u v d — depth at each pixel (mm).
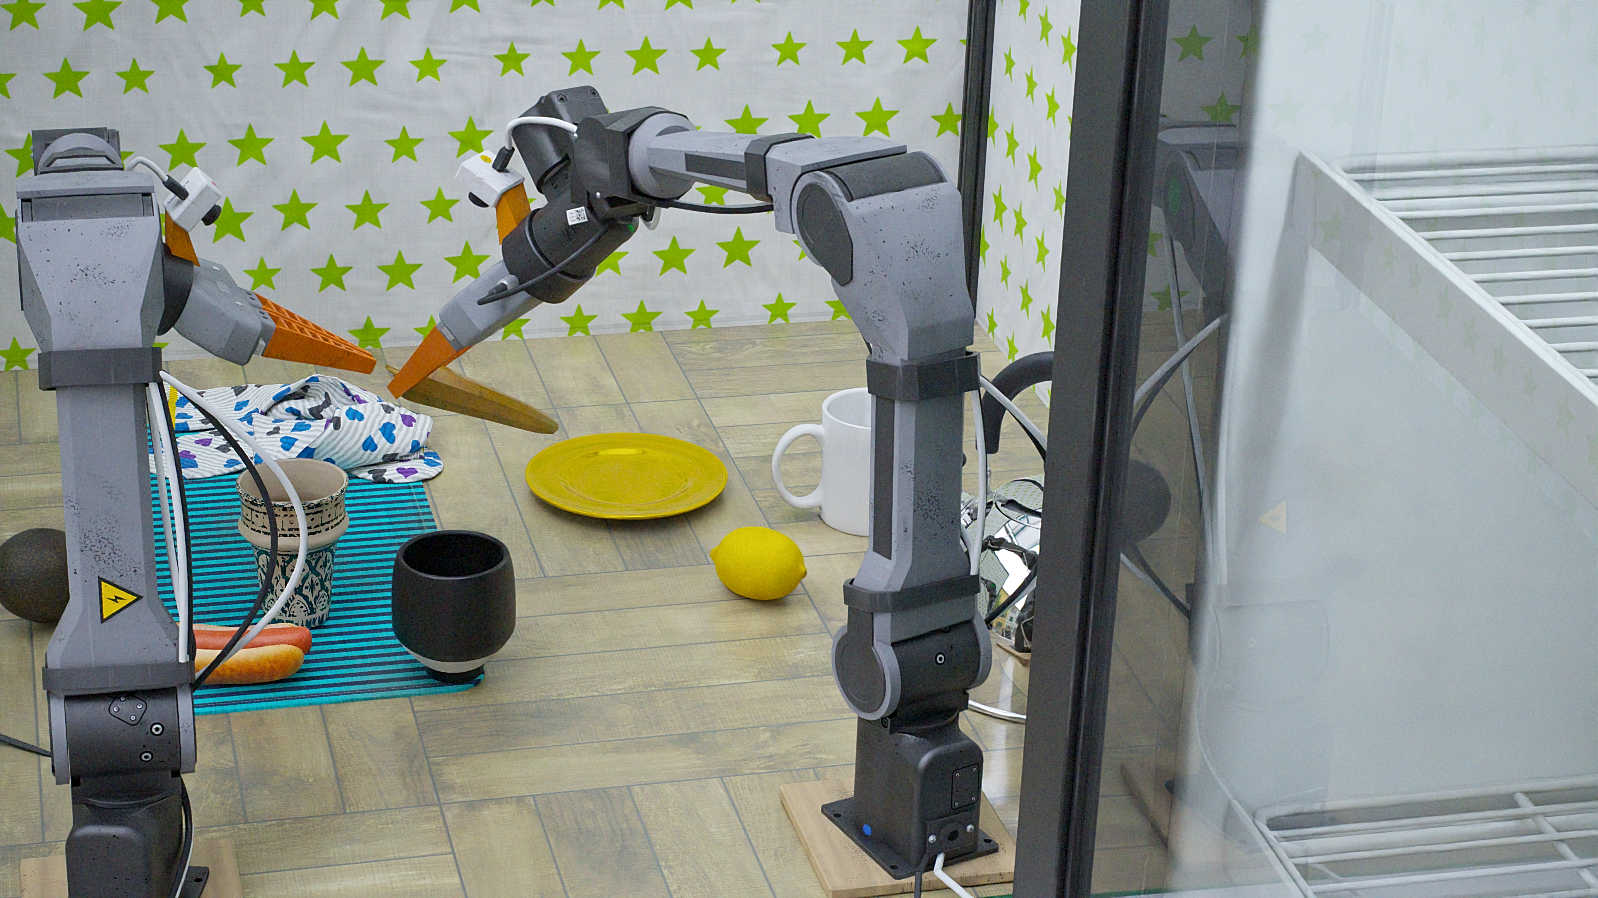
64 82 2528
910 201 1822
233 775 2014
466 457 2488
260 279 2640
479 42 2603
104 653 1772
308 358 2177
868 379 1845
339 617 2218
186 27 2535
